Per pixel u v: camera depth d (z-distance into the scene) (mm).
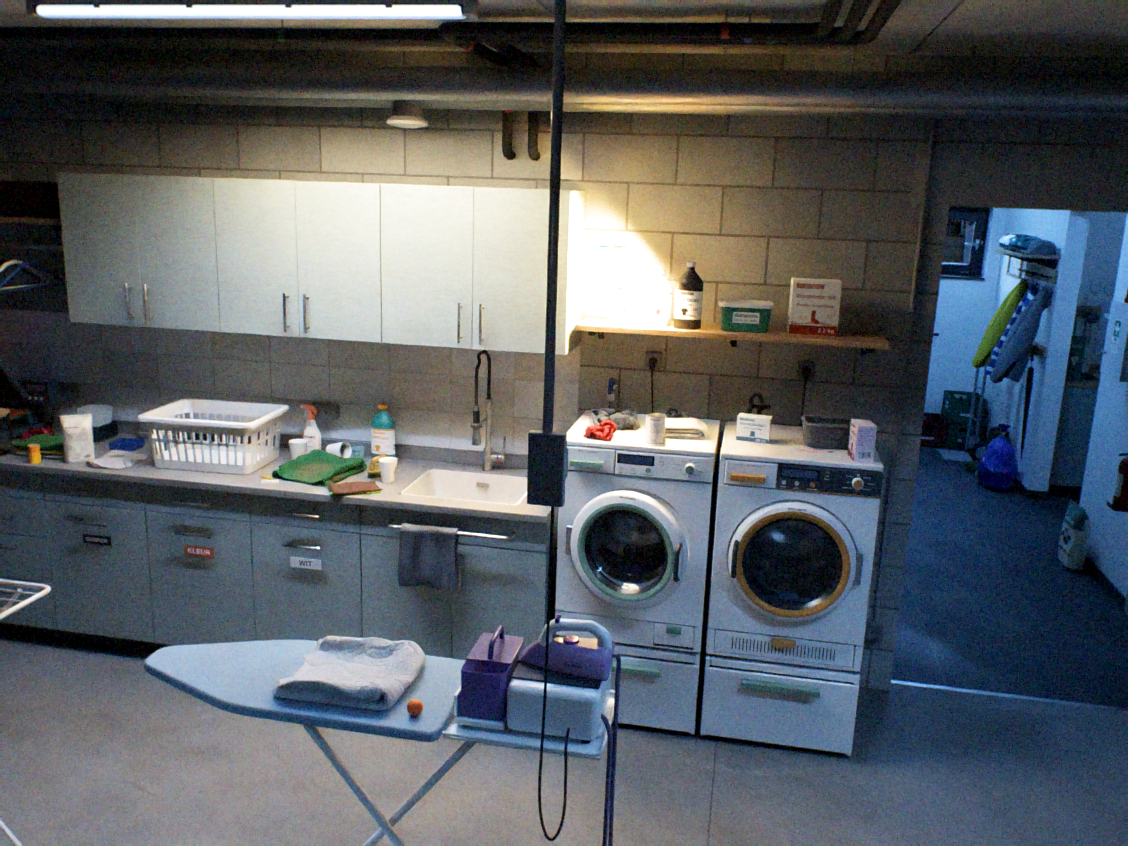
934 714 4152
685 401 4217
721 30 2958
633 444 3702
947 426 8704
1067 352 7008
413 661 2539
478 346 3986
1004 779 3698
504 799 3470
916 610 5208
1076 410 7171
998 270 8683
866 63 3777
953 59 3715
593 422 3967
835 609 3678
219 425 4100
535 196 3802
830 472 3561
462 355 4363
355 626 4103
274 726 3882
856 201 3897
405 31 3287
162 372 4680
